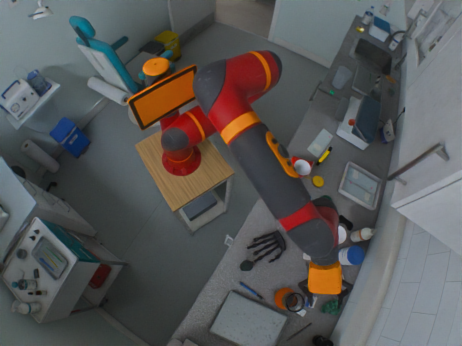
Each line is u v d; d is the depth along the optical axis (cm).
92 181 196.8
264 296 86.6
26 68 127.4
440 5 52.1
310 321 82.6
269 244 92.2
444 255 48.5
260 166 41.3
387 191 104.8
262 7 342.0
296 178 41.6
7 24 94.7
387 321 56.1
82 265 99.6
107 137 216.7
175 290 165.1
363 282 83.2
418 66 59.1
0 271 90.2
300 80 263.8
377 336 55.7
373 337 57.0
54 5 117.1
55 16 123.7
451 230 37.2
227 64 43.6
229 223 189.4
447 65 39.7
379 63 180.4
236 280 88.9
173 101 74.0
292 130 231.0
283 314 82.5
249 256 93.1
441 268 47.2
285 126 232.5
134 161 207.4
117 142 214.8
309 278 58.8
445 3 48.9
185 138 79.5
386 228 82.7
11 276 85.6
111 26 178.3
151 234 181.7
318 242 41.0
